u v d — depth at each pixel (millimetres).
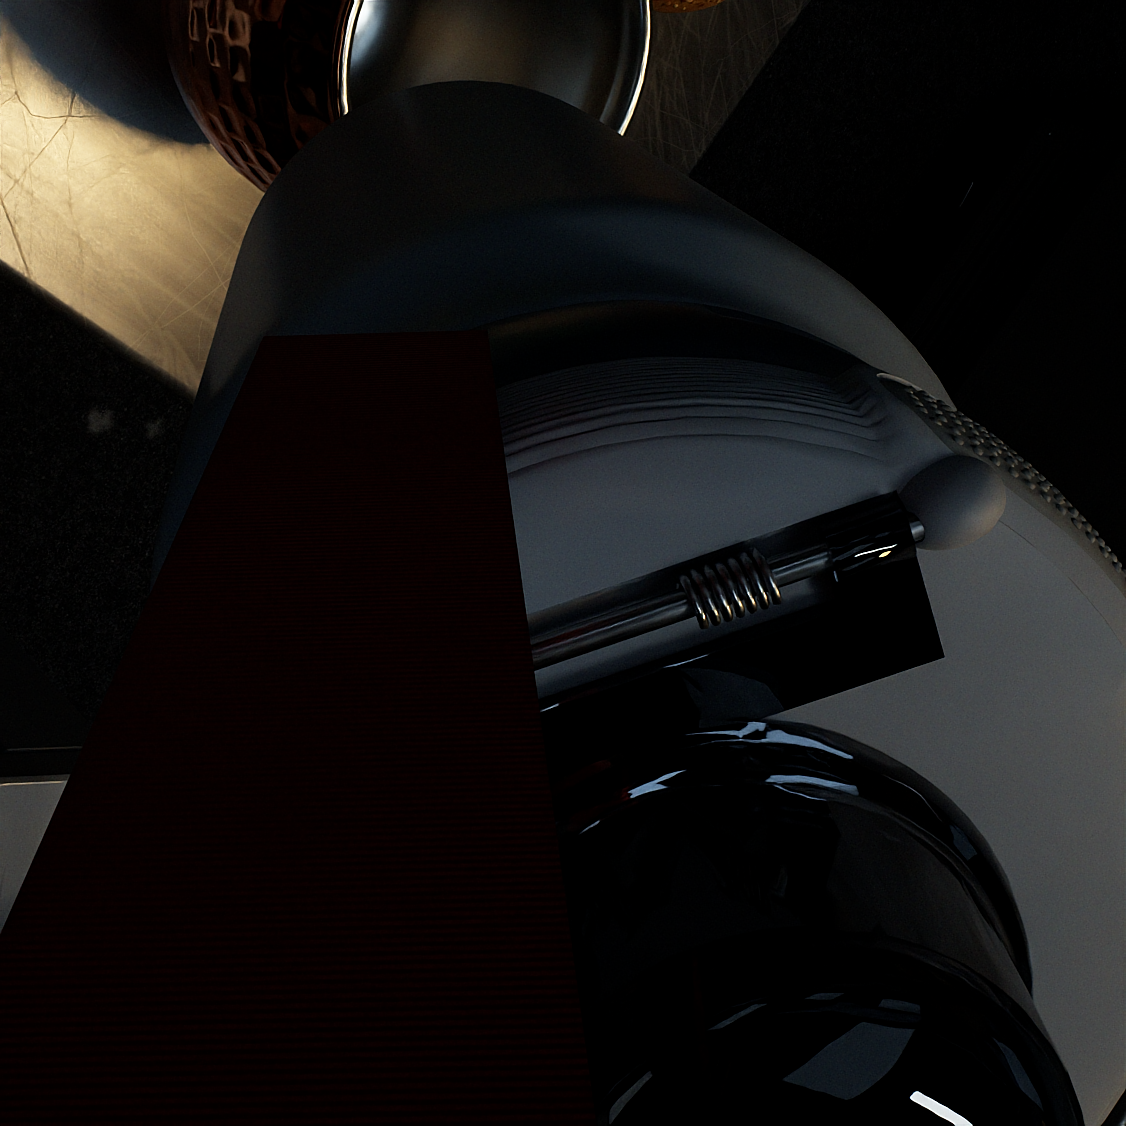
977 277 1847
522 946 50
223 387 152
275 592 72
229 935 51
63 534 1575
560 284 138
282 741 61
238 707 63
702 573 103
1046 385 1696
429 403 92
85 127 463
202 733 62
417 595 71
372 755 60
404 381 95
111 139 468
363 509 79
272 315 156
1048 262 1754
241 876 54
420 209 159
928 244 2073
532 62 474
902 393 108
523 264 142
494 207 149
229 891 53
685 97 572
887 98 1947
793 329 128
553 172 164
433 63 493
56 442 1538
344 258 154
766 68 1834
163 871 54
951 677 106
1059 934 111
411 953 50
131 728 62
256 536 77
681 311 123
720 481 102
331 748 61
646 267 141
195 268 496
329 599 71
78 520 1578
